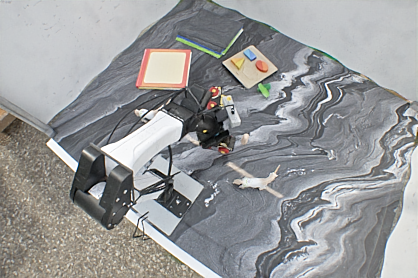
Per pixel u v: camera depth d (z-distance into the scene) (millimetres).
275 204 713
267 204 714
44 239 1319
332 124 831
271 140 806
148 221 693
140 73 911
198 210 708
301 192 728
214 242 667
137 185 451
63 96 826
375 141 800
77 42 759
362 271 619
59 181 1482
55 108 835
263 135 814
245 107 862
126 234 1347
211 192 732
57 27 666
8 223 1356
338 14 801
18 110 655
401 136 808
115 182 310
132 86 906
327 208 703
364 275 614
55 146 801
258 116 846
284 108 860
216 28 1004
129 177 322
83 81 889
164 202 688
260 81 912
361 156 776
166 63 930
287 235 672
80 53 800
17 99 677
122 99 880
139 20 988
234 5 1080
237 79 916
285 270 628
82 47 789
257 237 672
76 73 833
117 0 801
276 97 880
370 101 876
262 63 911
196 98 540
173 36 1021
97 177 349
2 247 1296
